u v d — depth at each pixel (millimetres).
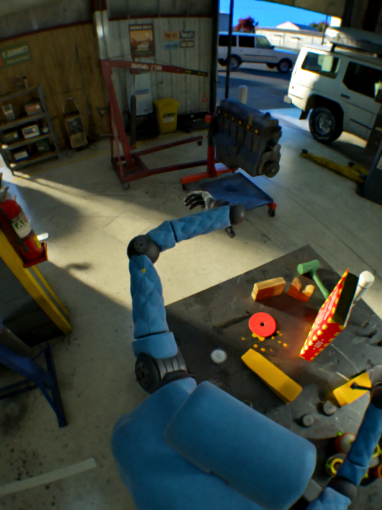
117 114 2818
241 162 2300
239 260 2442
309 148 4298
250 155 2181
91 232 2726
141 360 570
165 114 4319
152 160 3854
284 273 1242
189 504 336
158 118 4388
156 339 576
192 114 4754
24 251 1263
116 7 3172
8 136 3417
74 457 1293
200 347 990
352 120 3664
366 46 3074
